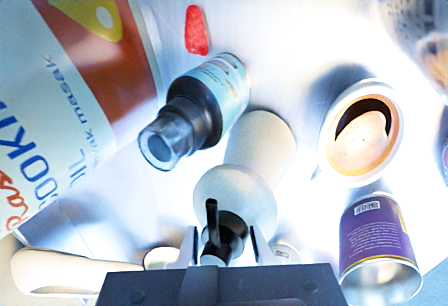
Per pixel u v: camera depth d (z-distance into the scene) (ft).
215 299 0.243
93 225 1.224
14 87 0.315
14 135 0.322
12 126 0.318
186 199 0.979
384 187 0.790
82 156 0.432
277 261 0.409
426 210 0.829
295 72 0.593
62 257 1.090
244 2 0.514
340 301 0.316
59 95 0.370
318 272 0.344
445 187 0.754
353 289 0.848
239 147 0.573
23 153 0.336
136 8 0.495
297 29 0.533
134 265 1.293
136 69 0.514
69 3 0.369
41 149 0.358
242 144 0.576
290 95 0.633
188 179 0.900
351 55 0.551
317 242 1.042
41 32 0.337
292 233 1.026
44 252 1.053
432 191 0.772
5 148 0.315
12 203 0.340
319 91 0.615
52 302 1.427
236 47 0.575
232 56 0.568
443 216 0.836
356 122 0.548
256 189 0.470
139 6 0.502
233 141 0.605
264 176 0.556
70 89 0.385
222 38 0.567
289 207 0.921
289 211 0.936
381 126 0.546
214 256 0.427
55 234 1.158
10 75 0.309
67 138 0.394
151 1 0.538
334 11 0.502
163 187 0.951
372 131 0.557
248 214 0.488
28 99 0.332
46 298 1.377
